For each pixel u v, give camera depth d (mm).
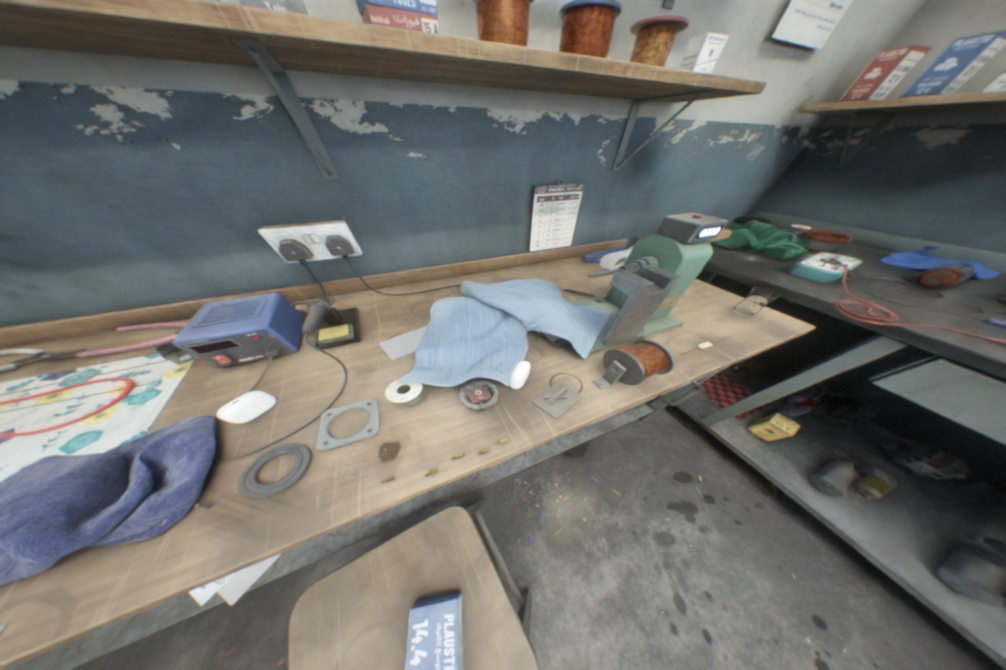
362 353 463
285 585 710
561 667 605
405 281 673
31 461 303
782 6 523
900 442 865
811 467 847
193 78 330
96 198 378
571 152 594
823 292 568
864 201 826
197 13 211
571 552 774
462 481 799
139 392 386
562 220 719
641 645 633
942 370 456
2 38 250
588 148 601
